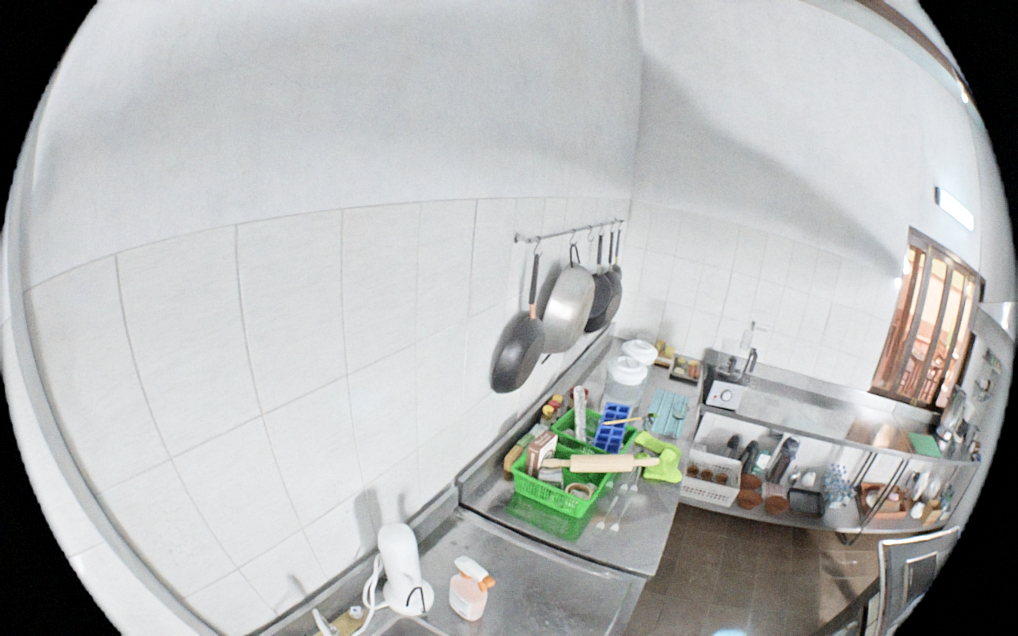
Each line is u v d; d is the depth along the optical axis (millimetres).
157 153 278
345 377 687
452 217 862
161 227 317
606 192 1888
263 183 448
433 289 869
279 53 382
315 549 657
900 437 1292
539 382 1660
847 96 1397
